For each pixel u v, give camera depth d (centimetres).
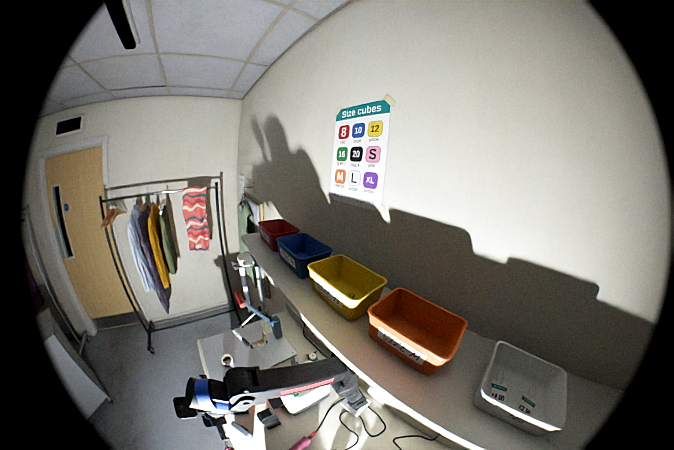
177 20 26.9
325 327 33.2
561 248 18.4
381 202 47.2
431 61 30.1
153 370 77.9
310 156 67.9
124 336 86.4
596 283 12.1
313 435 37.9
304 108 67.7
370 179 48.6
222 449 47.6
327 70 54.8
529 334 22.0
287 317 99.2
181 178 132.8
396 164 42.5
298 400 44.3
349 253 58.8
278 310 125.7
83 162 49.5
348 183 54.8
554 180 18.5
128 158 86.7
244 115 142.4
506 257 26.8
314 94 61.9
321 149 62.5
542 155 19.5
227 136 154.1
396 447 34.2
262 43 64.9
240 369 24.4
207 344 64.7
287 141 80.6
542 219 21.1
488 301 29.6
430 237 38.7
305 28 56.7
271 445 31.4
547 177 19.5
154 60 44.9
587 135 11.6
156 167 111.1
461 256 33.8
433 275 39.0
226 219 178.2
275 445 31.8
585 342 11.4
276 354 71.7
